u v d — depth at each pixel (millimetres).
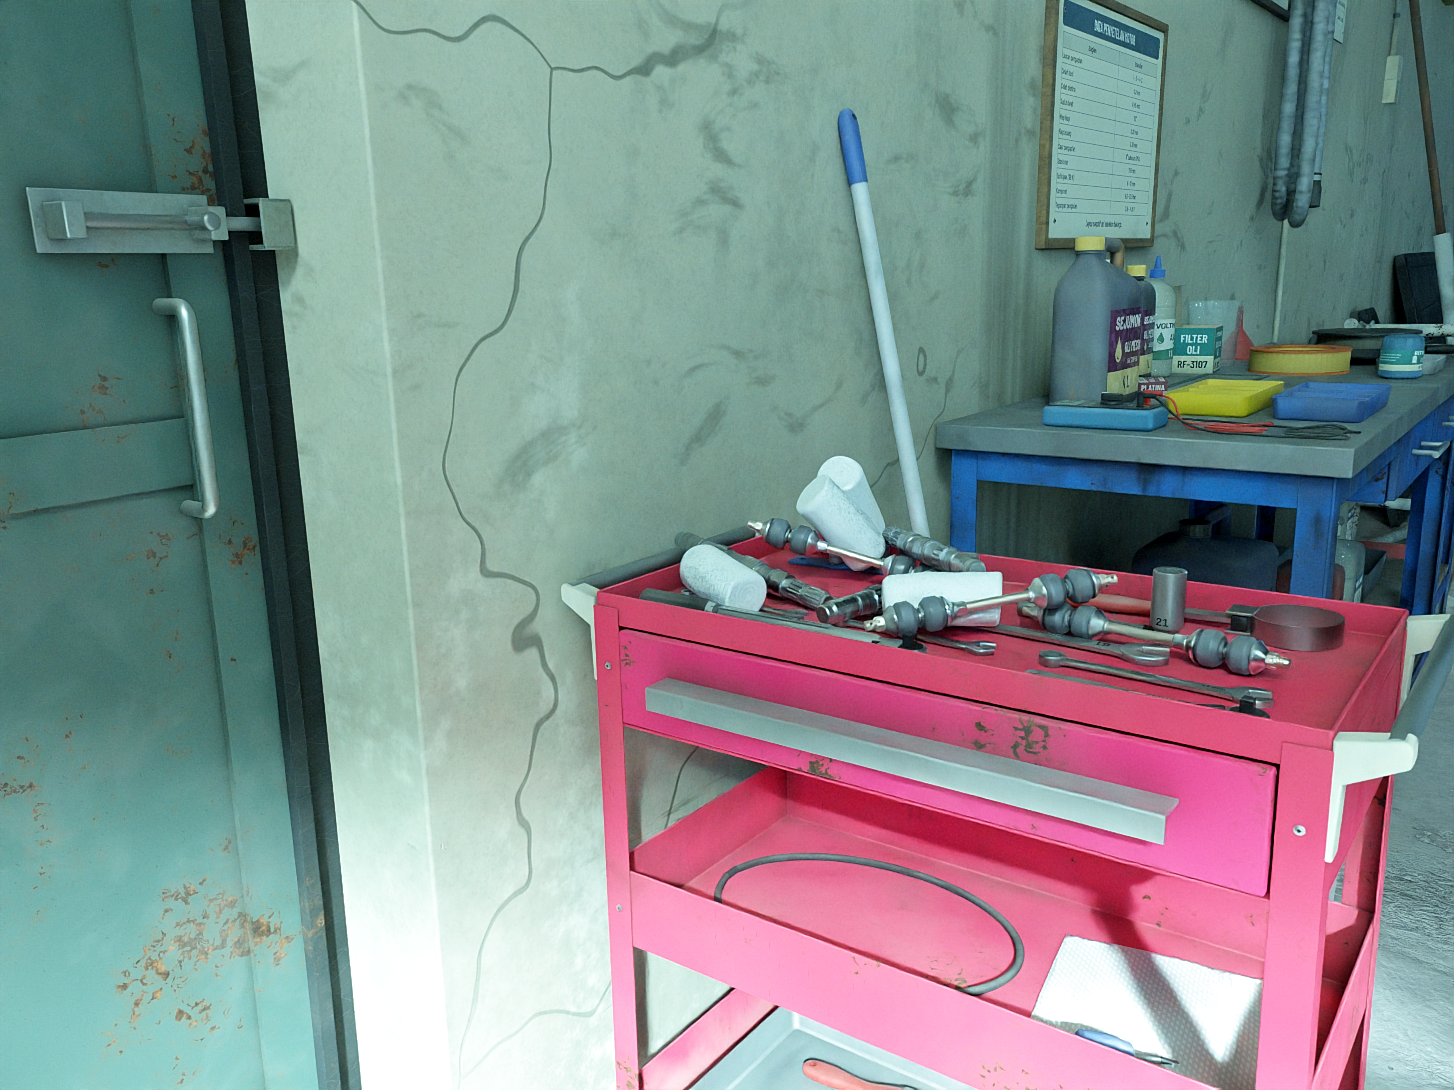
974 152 1958
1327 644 1091
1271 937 891
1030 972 1245
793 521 1644
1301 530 1646
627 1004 1335
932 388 1938
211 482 1060
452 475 1140
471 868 1223
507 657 1228
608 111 1255
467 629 1179
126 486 1051
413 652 1130
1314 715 945
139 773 1097
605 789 1287
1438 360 2420
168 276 1057
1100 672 1050
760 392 1542
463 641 1177
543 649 1270
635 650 1214
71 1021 1076
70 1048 1079
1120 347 2009
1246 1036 1138
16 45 949
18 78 952
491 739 1224
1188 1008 1181
